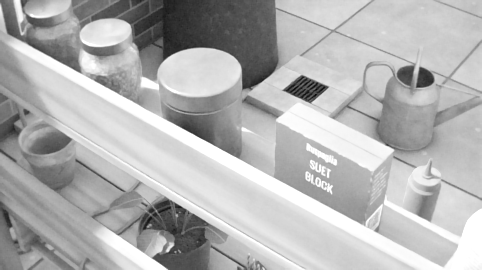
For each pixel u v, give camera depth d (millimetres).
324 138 691
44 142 1277
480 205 2354
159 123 752
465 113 2744
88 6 2705
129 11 2917
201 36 2693
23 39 1037
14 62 892
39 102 905
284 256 725
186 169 755
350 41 3138
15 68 899
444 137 2631
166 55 2896
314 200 665
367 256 637
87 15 2722
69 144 1203
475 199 2376
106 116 807
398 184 2436
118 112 784
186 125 773
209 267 1128
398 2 3423
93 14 2748
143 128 767
